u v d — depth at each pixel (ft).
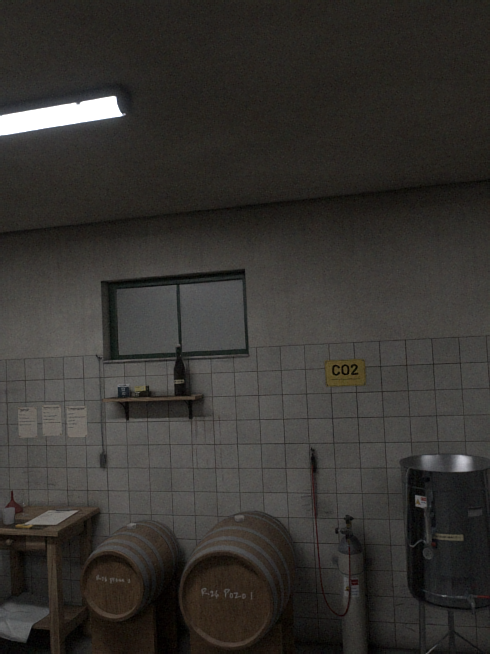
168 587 10.834
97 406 12.159
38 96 6.374
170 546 10.730
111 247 12.247
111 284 12.592
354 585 10.213
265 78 6.221
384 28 5.338
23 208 10.934
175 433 11.723
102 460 11.947
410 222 10.804
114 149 8.111
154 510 11.763
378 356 10.831
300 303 11.237
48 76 5.938
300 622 10.970
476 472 8.630
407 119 7.522
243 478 11.350
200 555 8.931
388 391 10.762
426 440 10.565
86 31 5.157
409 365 10.691
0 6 4.721
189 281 12.166
